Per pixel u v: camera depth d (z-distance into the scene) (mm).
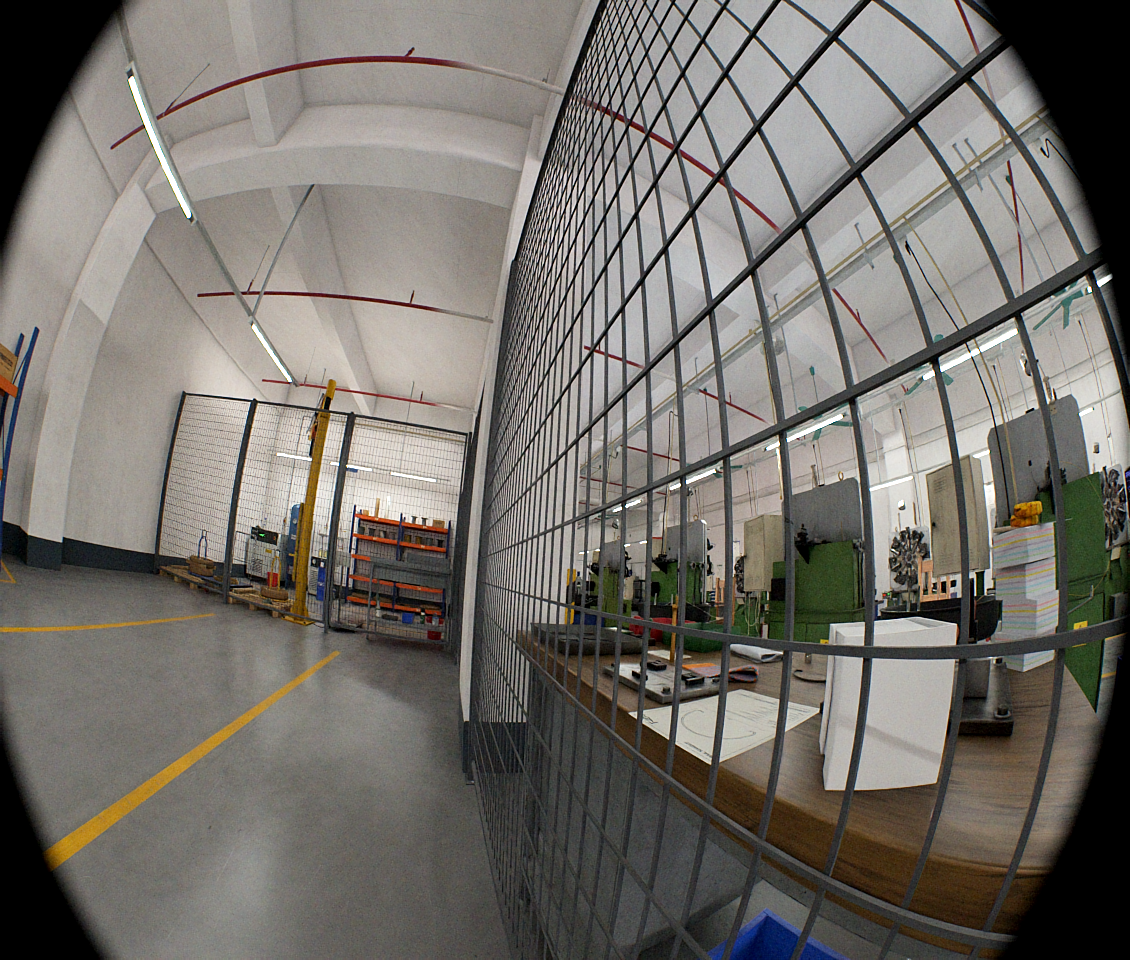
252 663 1968
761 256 174
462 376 7516
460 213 3676
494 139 2504
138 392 2158
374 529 7338
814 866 112
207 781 652
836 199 2200
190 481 3750
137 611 1440
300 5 893
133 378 2000
